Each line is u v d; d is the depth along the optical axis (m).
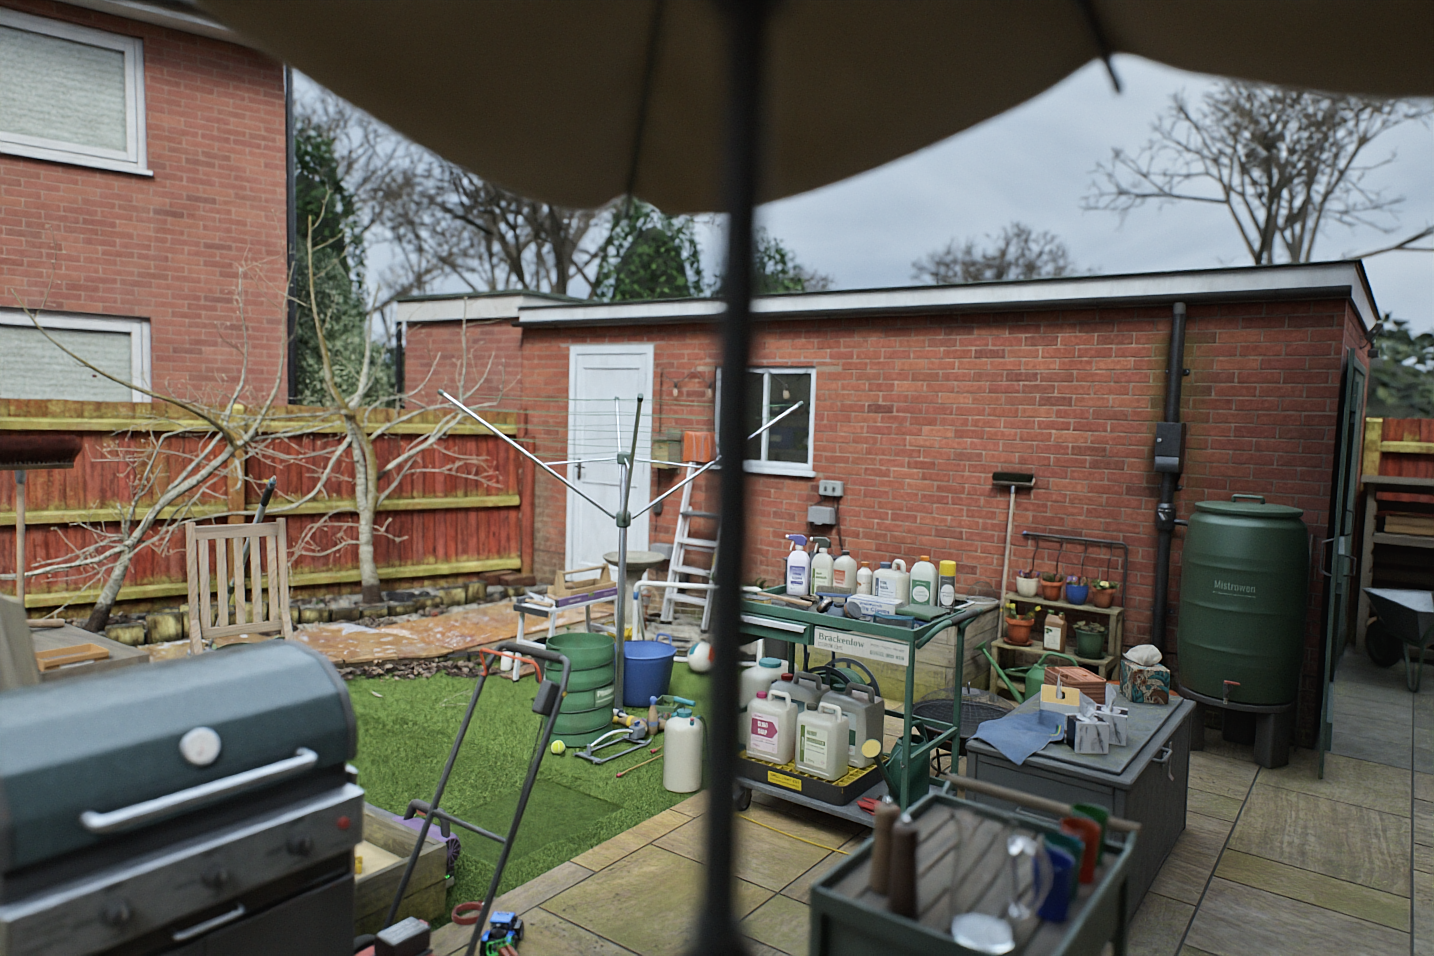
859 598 3.978
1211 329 5.358
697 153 1.640
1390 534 7.240
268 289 8.474
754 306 0.671
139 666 2.091
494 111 1.436
